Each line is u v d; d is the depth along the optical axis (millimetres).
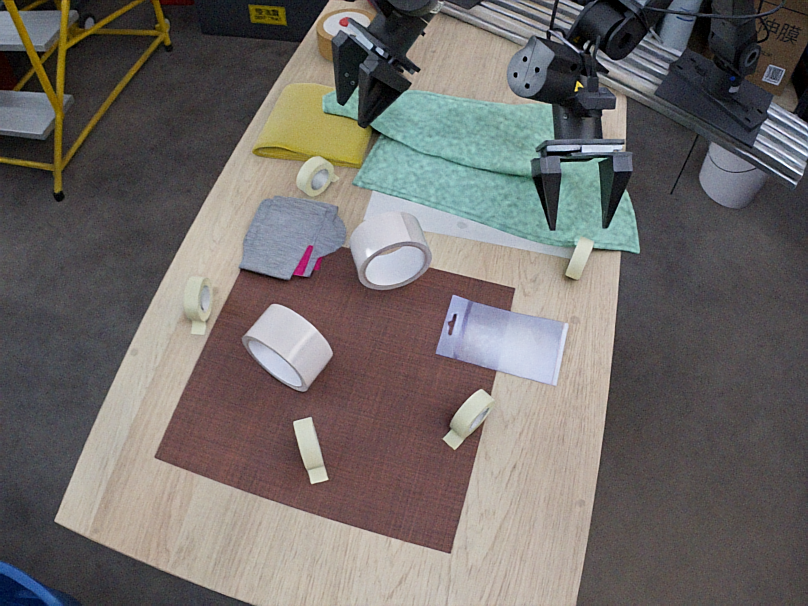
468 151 914
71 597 774
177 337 775
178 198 1978
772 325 1728
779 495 1450
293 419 718
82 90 2316
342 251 843
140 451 694
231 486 674
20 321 1730
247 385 740
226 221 873
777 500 1443
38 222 1939
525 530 651
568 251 846
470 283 816
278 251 825
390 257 826
